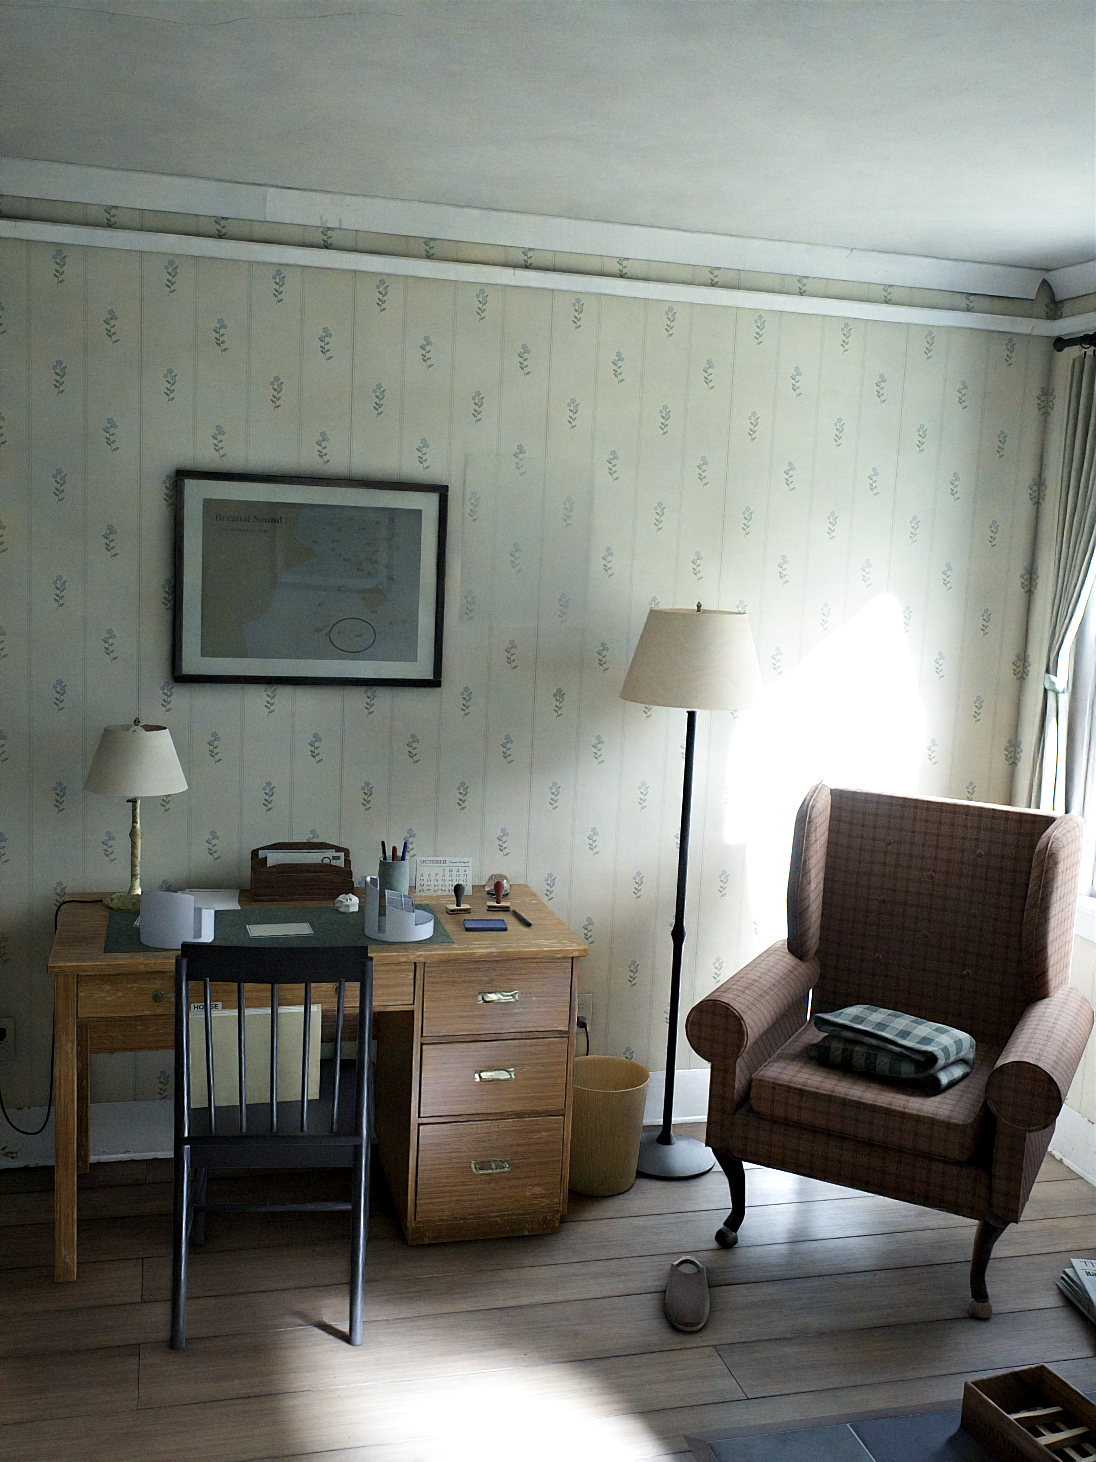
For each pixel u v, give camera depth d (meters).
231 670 3.721
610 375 3.881
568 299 3.821
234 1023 3.084
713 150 3.019
